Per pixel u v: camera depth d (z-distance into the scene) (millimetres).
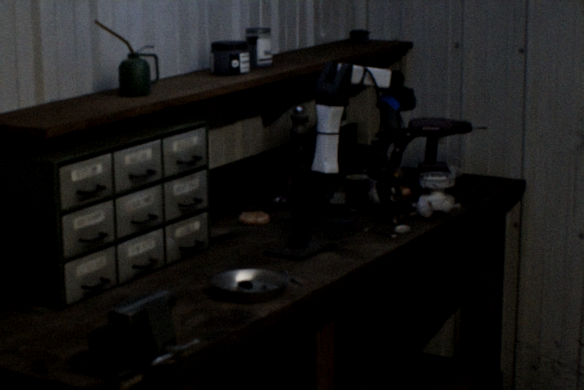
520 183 4206
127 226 3206
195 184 3424
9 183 3054
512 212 4342
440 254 3838
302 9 4267
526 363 4428
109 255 3161
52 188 2974
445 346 4606
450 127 4092
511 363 4463
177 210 3372
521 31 4184
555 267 4290
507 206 4344
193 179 3414
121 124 3412
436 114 4433
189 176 3398
